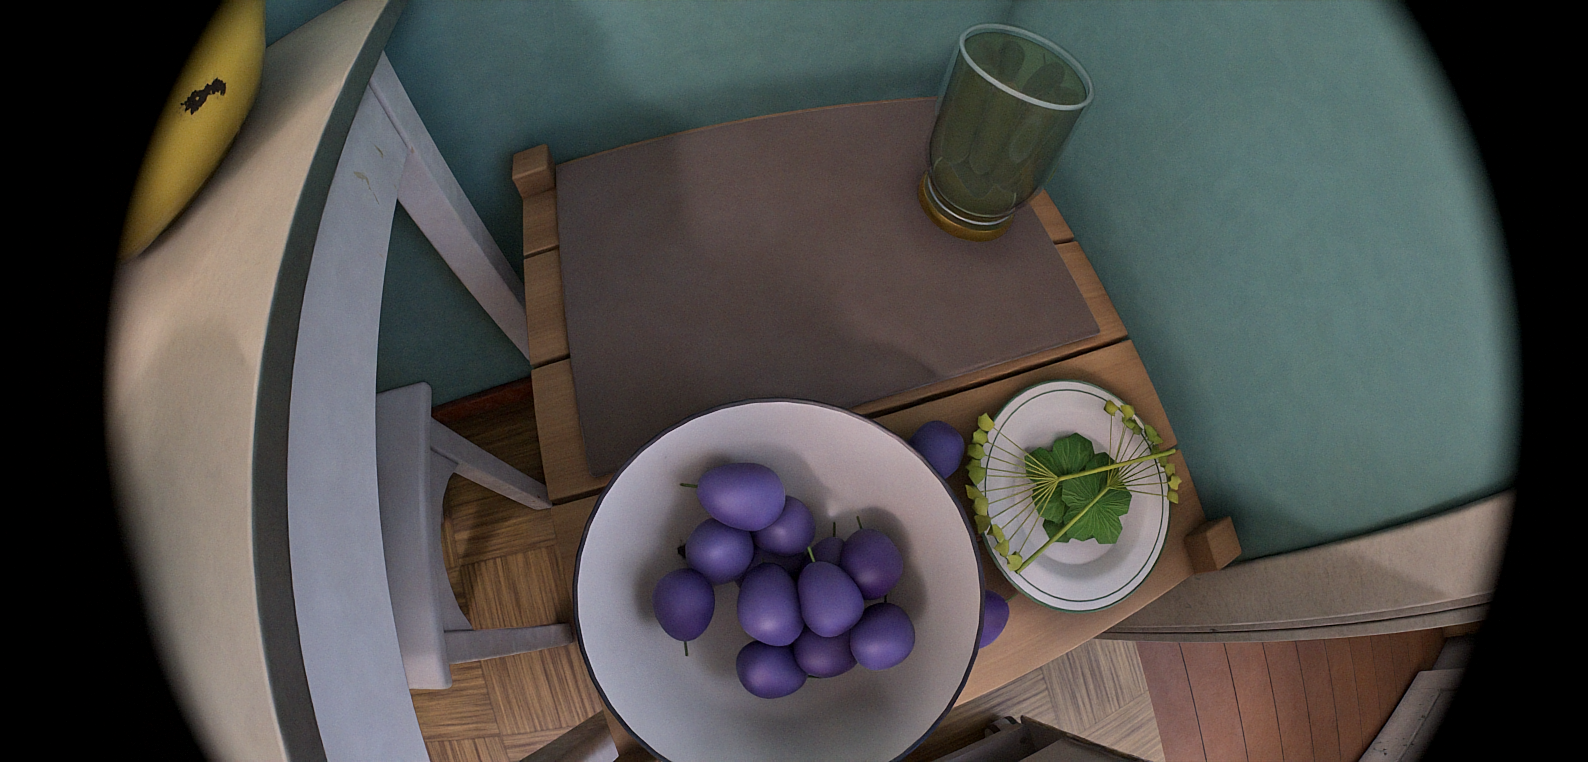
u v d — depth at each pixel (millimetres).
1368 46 143
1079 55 388
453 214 387
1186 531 368
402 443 421
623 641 264
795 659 280
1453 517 150
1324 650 784
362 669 157
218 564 91
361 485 204
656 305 393
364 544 193
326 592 153
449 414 818
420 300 564
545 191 439
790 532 294
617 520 275
